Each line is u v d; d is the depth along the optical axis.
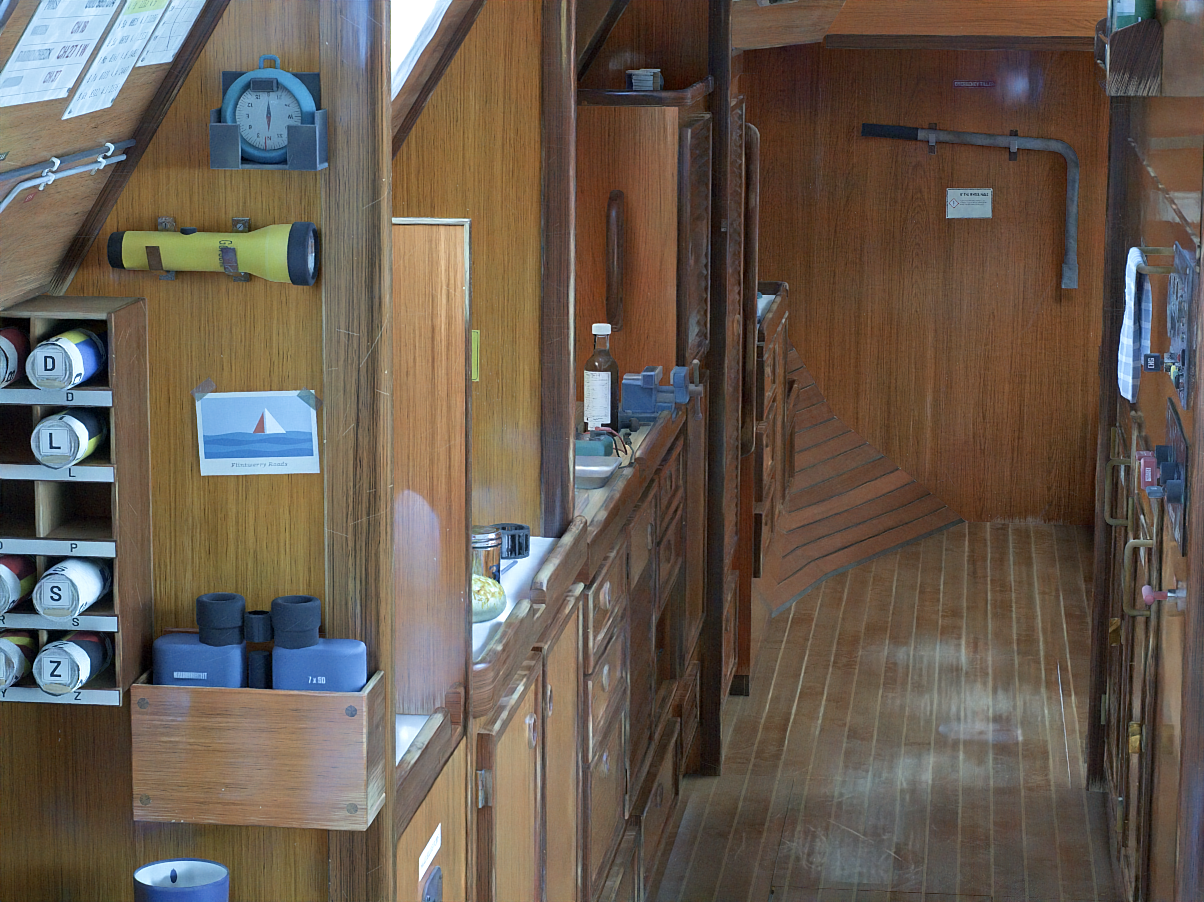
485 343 4.091
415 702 3.278
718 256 5.987
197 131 2.557
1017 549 8.395
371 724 2.560
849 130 8.624
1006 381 8.693
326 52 2.521
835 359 8.744
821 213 8.675
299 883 2.664
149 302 2.588
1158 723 4.527
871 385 8.744
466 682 3.258
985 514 8.768
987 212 8.615
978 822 5.867
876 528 8.378
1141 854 4.659
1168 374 4.516
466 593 3.241
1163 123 4.801
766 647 7.258
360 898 2.648
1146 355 4.265
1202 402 3.976
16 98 2.133
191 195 2.567
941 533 8.607
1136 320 4.633
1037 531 8.642
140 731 2.560
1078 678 6.979
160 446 2.610
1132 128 5.748
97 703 2.541
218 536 2.617
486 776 3.349
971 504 8.768
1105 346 5.922
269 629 2.571
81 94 2.302
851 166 8.641
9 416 2.614
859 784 6.119
